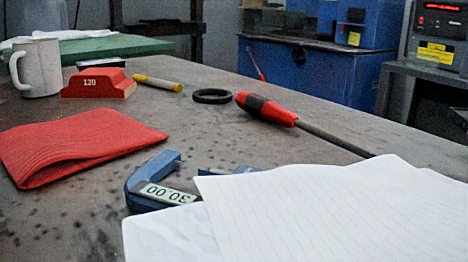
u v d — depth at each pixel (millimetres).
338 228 197
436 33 1498
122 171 282
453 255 149
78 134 331
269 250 188
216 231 194
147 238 186
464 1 1349
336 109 472
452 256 149
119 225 212
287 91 558
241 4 3038
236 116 428
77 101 476
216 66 3094
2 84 585
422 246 165
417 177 261
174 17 2633
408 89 2150
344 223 199
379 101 1673
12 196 233
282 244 192
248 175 246
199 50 2489
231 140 354
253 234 197
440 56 1518
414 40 1611
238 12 3048
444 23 1451
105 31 1439
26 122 388
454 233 166
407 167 280
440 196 219
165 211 199
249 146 341
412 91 2129
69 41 1158
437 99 1953
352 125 410
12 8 1407
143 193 218
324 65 1809
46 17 1537
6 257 171
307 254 184
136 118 411
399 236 179
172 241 186
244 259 182
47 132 328
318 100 513
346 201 215
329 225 201
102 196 243
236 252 185
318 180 236
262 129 387
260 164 304
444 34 1466
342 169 270
